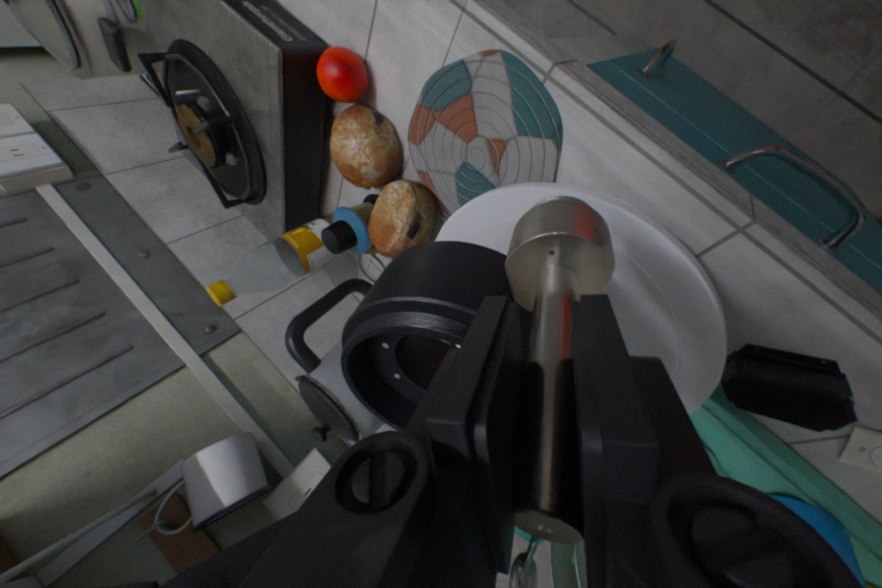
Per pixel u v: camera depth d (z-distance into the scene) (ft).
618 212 0.742
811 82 2.302
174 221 2.071
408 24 1.083
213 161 1.595
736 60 2.459
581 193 0.773
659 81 1.634
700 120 1.483
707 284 0.714
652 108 1.239
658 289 0.773
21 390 1.415
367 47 1.221
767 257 0.829
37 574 1.180
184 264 1.951
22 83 2.189
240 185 1.784
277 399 1.784
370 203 1.599
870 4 2.020
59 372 1.492
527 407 0.216
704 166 0.914
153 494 1.400
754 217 0.828
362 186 1.437
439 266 0.430
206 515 1.241
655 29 2.633
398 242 1.258
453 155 1.221
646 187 0.910
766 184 1.278
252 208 1.857
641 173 0.901
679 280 0.738
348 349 0.438
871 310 0.779
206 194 2.264
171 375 1.662
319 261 1.660
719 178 0.905
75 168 2.050
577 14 2.720
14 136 1.883
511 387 0.192
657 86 1.535
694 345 0.793
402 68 1.177
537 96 0.951
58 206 1.864
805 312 0.838
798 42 2.251
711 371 0.800
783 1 2.204
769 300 0.871
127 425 1.497
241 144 1.455
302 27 1.265
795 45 2.264
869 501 0.970
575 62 1.001
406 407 0.569
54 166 1.882
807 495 1.037
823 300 0.806
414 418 0.168
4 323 1.512
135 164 2.182
